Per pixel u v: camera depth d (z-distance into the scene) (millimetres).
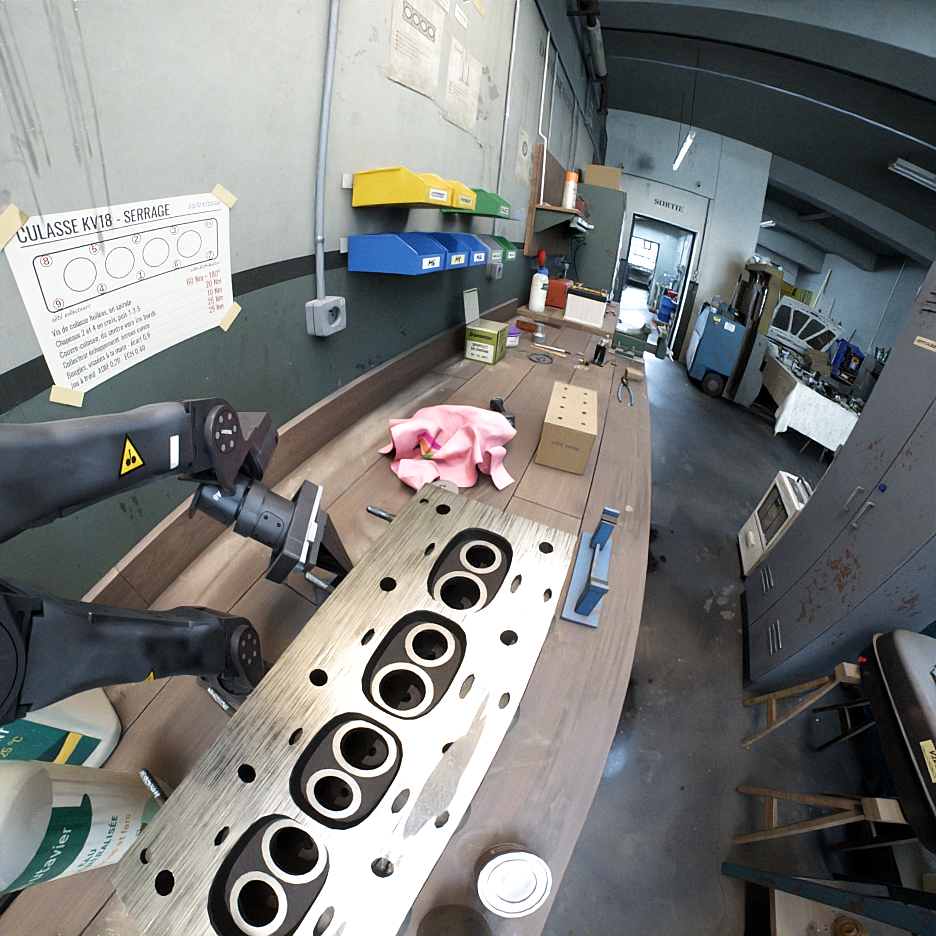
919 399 415
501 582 261
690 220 3219
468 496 626
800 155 1696
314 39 222
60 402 191
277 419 588
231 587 415
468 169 821
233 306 407
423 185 456
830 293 4325
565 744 297
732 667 1066
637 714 971
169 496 392
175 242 265
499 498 628
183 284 309
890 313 2539
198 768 100
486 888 134
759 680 887
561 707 338
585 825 630
